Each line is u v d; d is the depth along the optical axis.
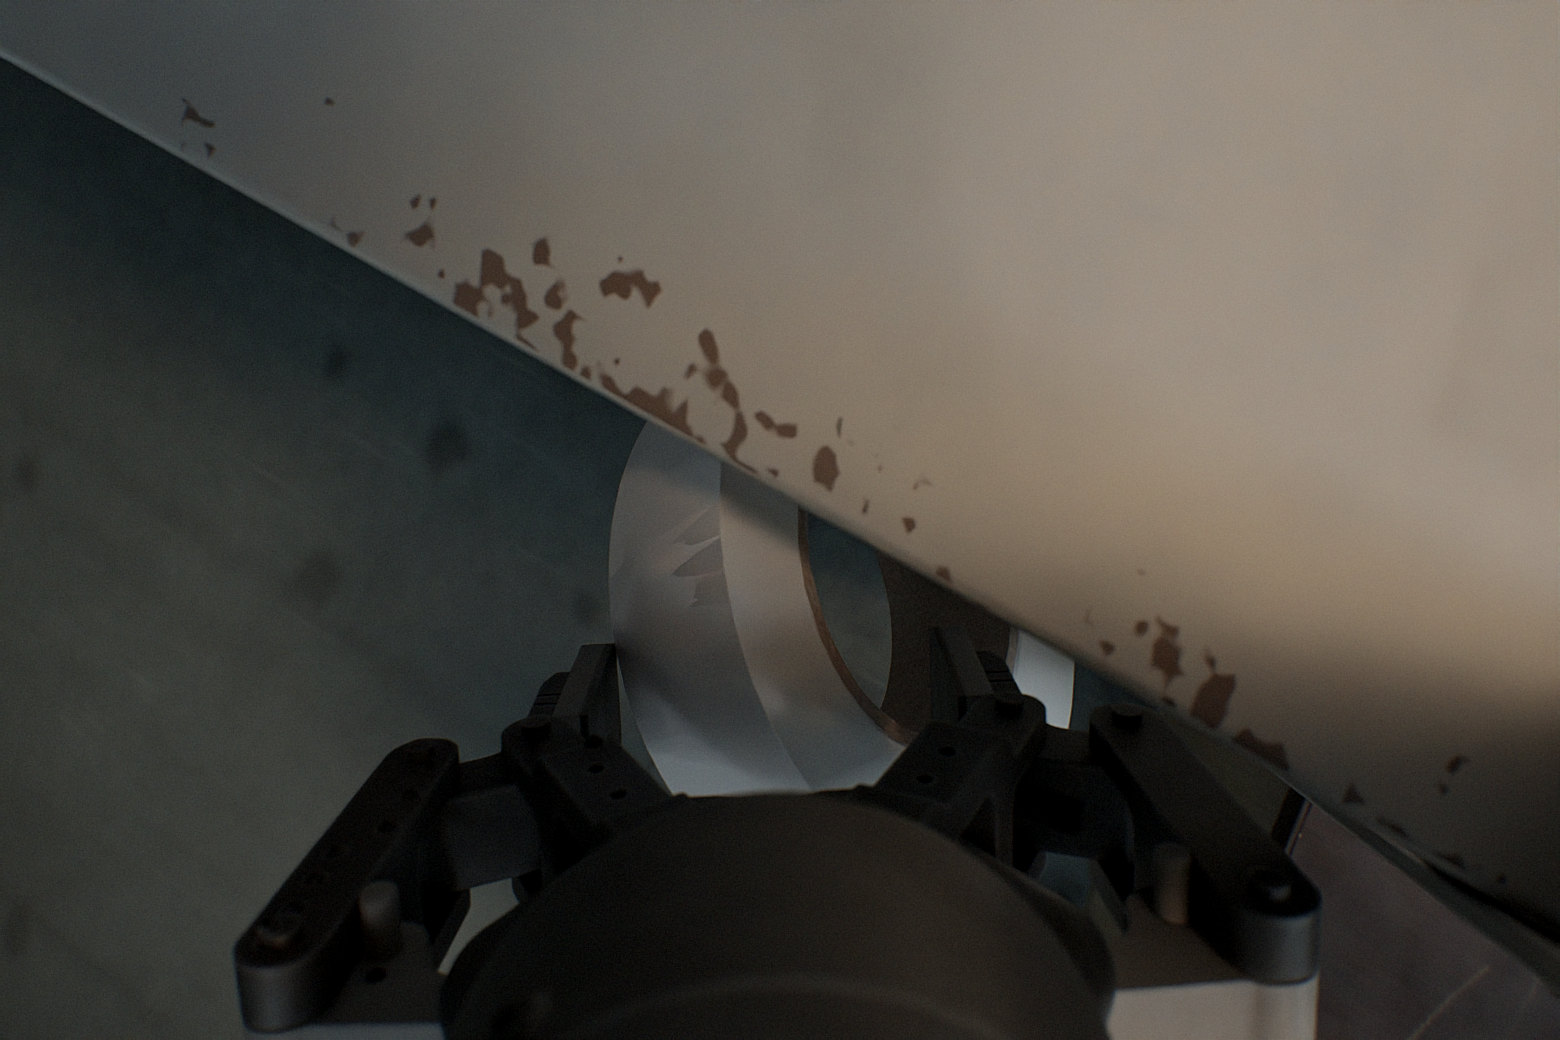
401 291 1.571
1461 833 0.136
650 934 0.098
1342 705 0.140
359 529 1.566
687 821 0.114
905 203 0.154
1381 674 0.139
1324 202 0.143
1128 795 0.177
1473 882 0.137
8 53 0.187
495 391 1.534
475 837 0.194
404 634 1.543
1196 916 0.154
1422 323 0.140
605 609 1.485
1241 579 0.143
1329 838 0.513
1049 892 0.150
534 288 0.165
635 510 0.244
